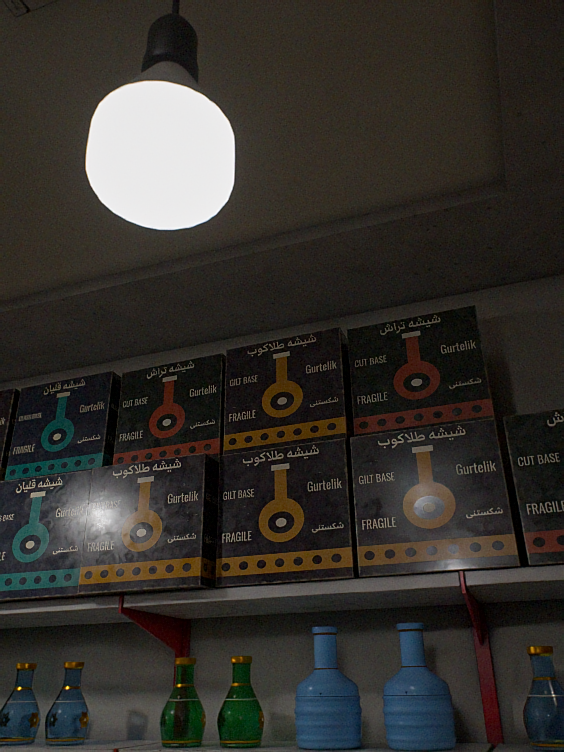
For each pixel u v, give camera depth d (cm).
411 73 120.4
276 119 129.6
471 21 111.1
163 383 167.9
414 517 127.4
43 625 176.5
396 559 125.3
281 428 148.5
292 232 160.7
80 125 130.3
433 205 149.6
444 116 129.5
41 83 121.2
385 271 170.2
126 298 180.2
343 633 153.7
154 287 175.5
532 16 106.2
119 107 41.0
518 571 118.1
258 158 139.0
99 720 165.2
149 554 140.7
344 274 171.2
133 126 40.1
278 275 171.2
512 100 121.3
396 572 124.3
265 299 181.6
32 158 138.1
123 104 40.9
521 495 122.3
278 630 159.2
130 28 111.5
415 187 147.7
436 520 125.7
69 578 146.1
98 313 187.1
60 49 114.9
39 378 222.2
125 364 211.6
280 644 157.6
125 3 107.4
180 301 181.9
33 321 190.6
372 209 154.2
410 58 117.5
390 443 135.4
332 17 110.1
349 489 135.2
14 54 115.7
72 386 175.9
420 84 122.6
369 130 132.5
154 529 142.8
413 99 125.7
